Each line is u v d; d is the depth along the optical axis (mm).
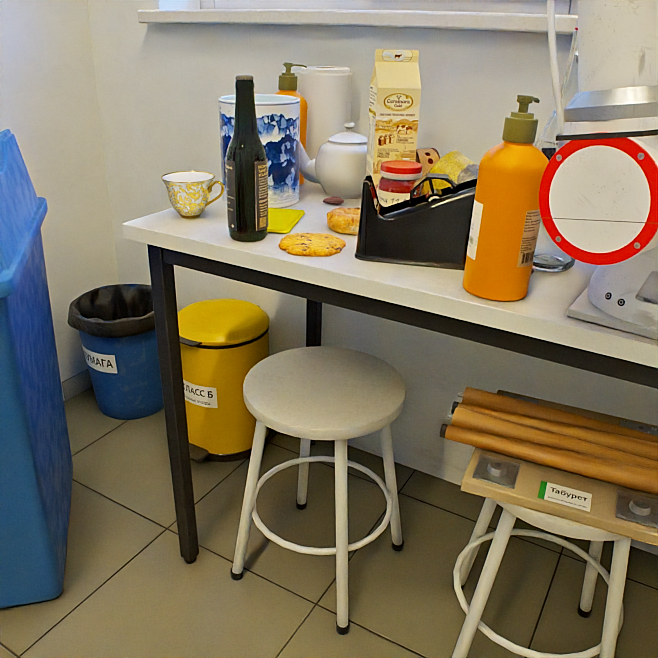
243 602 1249
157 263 1034
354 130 1380
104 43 1651
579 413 1051
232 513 1480
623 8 497
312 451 1706
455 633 1193
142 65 1613
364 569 1335
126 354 1706
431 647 1164
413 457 1635
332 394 1121
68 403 1886
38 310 1244
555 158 564
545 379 1367
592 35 523
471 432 952
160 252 1022
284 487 1570
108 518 1451
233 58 1467
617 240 540
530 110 1179
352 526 1451
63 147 1681
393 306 839
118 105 1707
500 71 1180
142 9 1547
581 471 888
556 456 901
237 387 1567
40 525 1134
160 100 1625
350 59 1323
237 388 1568
